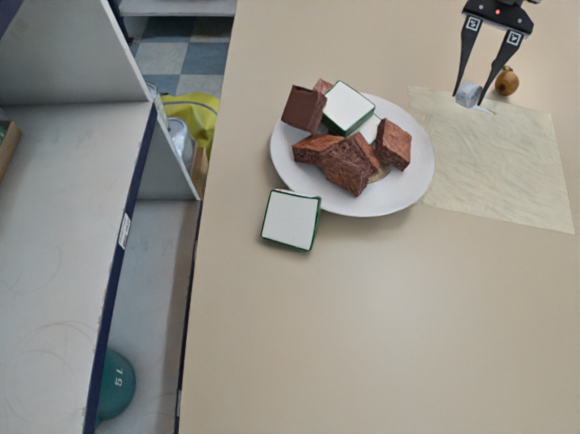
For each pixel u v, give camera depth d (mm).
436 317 638
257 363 589
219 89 1996
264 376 583
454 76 868
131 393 859
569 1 1073
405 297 647
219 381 575
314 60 846
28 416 524
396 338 620
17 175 672
